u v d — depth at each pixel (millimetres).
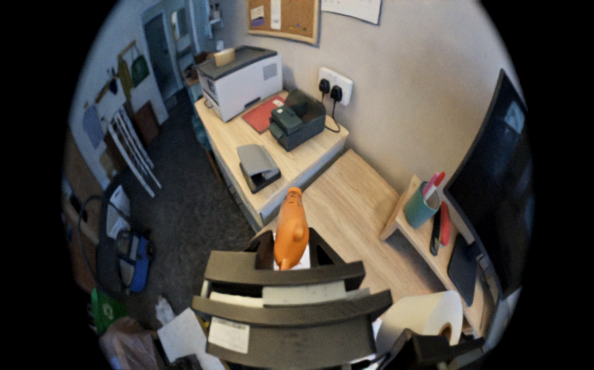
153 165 1577
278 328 56
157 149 1742
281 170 496
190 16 1043
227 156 524
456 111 240
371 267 407
